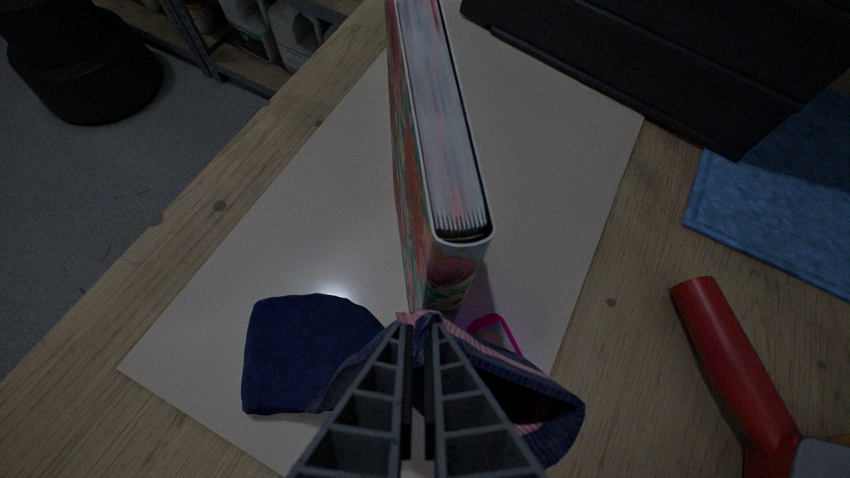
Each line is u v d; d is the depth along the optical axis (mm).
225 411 274
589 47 395
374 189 355
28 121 1463
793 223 361
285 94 402
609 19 360
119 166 1400
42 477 256
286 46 1376
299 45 1346
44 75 1301
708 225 356
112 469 260
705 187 373
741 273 342
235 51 1526
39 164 1388
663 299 328
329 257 326
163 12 1599
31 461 259
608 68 399
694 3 318
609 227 355
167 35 1545
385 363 92
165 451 265
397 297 314
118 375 284
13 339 1139
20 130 1445
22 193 1337
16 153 1403
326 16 1030
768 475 250
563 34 402
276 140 378
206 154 1439
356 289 315
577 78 422
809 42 293
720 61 335
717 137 383
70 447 264
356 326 292
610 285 331
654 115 400
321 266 322
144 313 303
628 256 343
